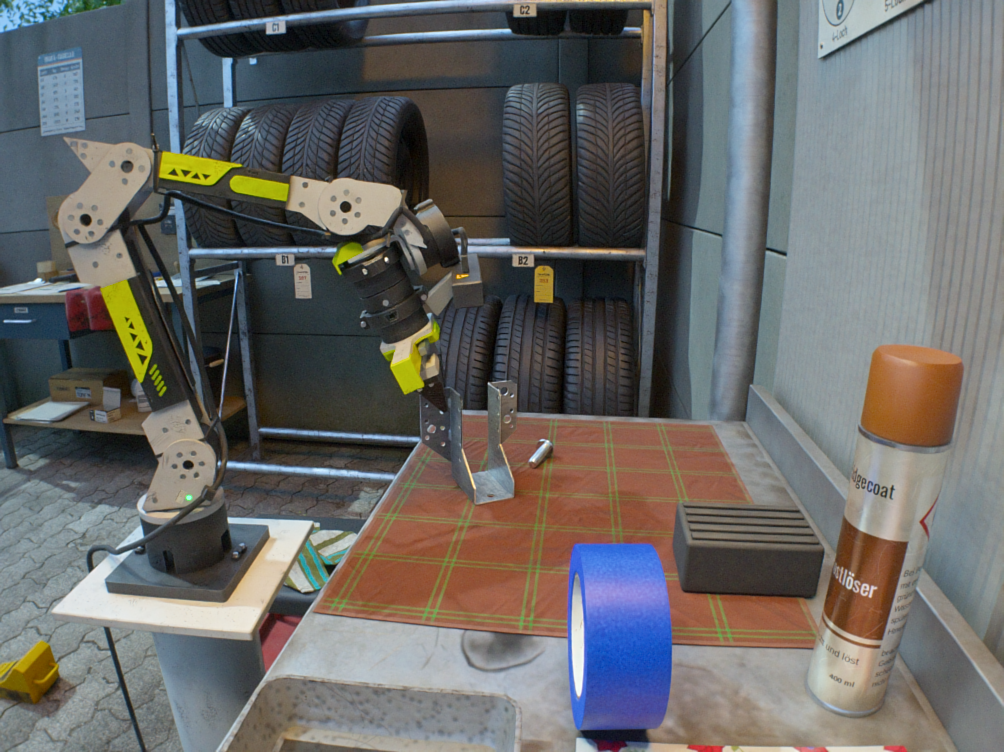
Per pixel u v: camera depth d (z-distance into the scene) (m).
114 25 2.748
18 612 1.754
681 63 2.090
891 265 0.580
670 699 0.423
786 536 0.534
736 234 0.941
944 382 0.328
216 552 0.672
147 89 2.796
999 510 0.396
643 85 2.283
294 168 2.074
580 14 1.977
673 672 0.449
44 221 3.074
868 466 0.363
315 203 0.614
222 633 0.590
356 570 0.581
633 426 0.951
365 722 0.393
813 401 0.790
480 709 0.386
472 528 0.659
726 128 1.429
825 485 0.635
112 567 0.682
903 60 0.534
